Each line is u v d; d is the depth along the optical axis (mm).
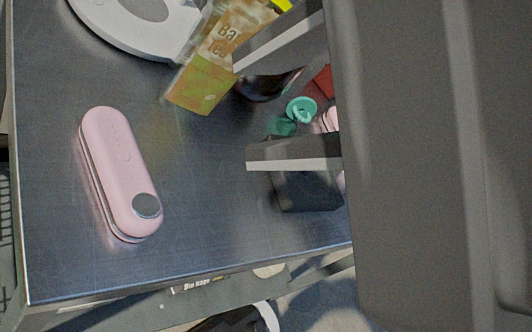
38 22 359
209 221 363
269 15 313
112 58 395
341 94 65
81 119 334
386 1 55
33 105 311
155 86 413
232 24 319
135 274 291
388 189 59
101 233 292
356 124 63
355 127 63
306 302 1446
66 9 391
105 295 275
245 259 365
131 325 809
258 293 1061
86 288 263
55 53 353
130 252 298
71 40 373
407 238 57
